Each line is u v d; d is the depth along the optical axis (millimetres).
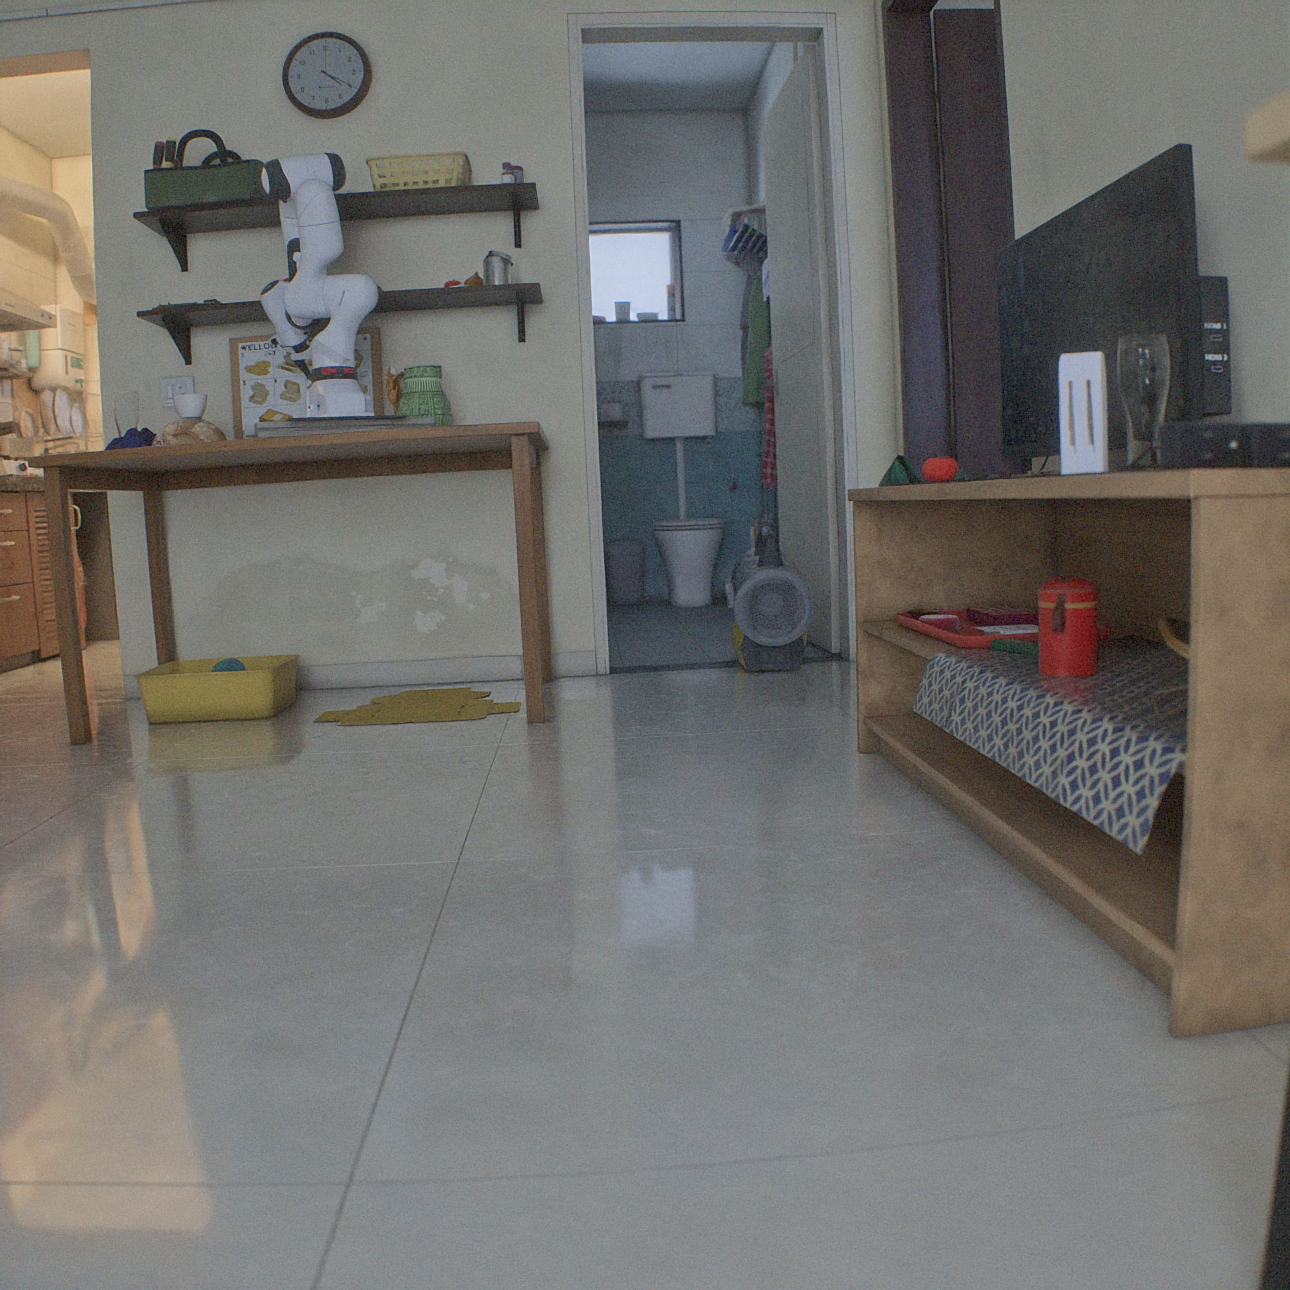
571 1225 771
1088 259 1709
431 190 3014
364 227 3239
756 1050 1035
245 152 3179
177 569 3336
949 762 1824
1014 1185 787
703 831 1766
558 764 2276
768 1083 971
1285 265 1409
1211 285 1432
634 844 1713
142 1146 872
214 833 1838
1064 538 2177
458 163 3030
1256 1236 694
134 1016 1127
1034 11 2115
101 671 4086
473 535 3390
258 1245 744
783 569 3284
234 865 1659
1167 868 1244
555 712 2862
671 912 1415
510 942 1332
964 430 3302
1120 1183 774
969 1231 737
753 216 4525
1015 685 1406
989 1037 1028
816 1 3236
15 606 4254
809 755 2258
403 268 3265
